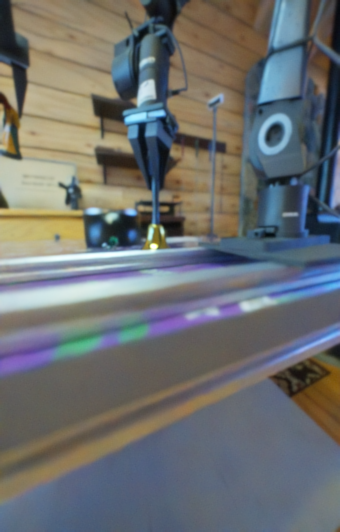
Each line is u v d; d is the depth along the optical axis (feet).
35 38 3.884
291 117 0.657
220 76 5.756
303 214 0.732
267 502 1.349
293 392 3.146
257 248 0.616
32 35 3.855
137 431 0.368
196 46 5.347
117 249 1.563
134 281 0.372
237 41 5.870
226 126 6.100
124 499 1.372
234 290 0.439
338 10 5.369
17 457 0.306
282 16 0.662
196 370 0.367
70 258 0.679
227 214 6.662
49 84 4.110
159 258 0.834
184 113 5.441
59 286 0.584
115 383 0.300
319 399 3.044
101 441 0.339
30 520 1.278
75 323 0.300
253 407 2.057
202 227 6.257
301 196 0.712
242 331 0.405
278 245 0.626
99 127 4.629
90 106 4.443
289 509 1.314
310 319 0.510
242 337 0.408
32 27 3.830
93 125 4.564
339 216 0.738
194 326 0.351
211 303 0.408
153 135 1.006
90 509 1.325
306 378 3.431
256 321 0.420
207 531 1.223
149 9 0.989
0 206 3.363
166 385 0.342
